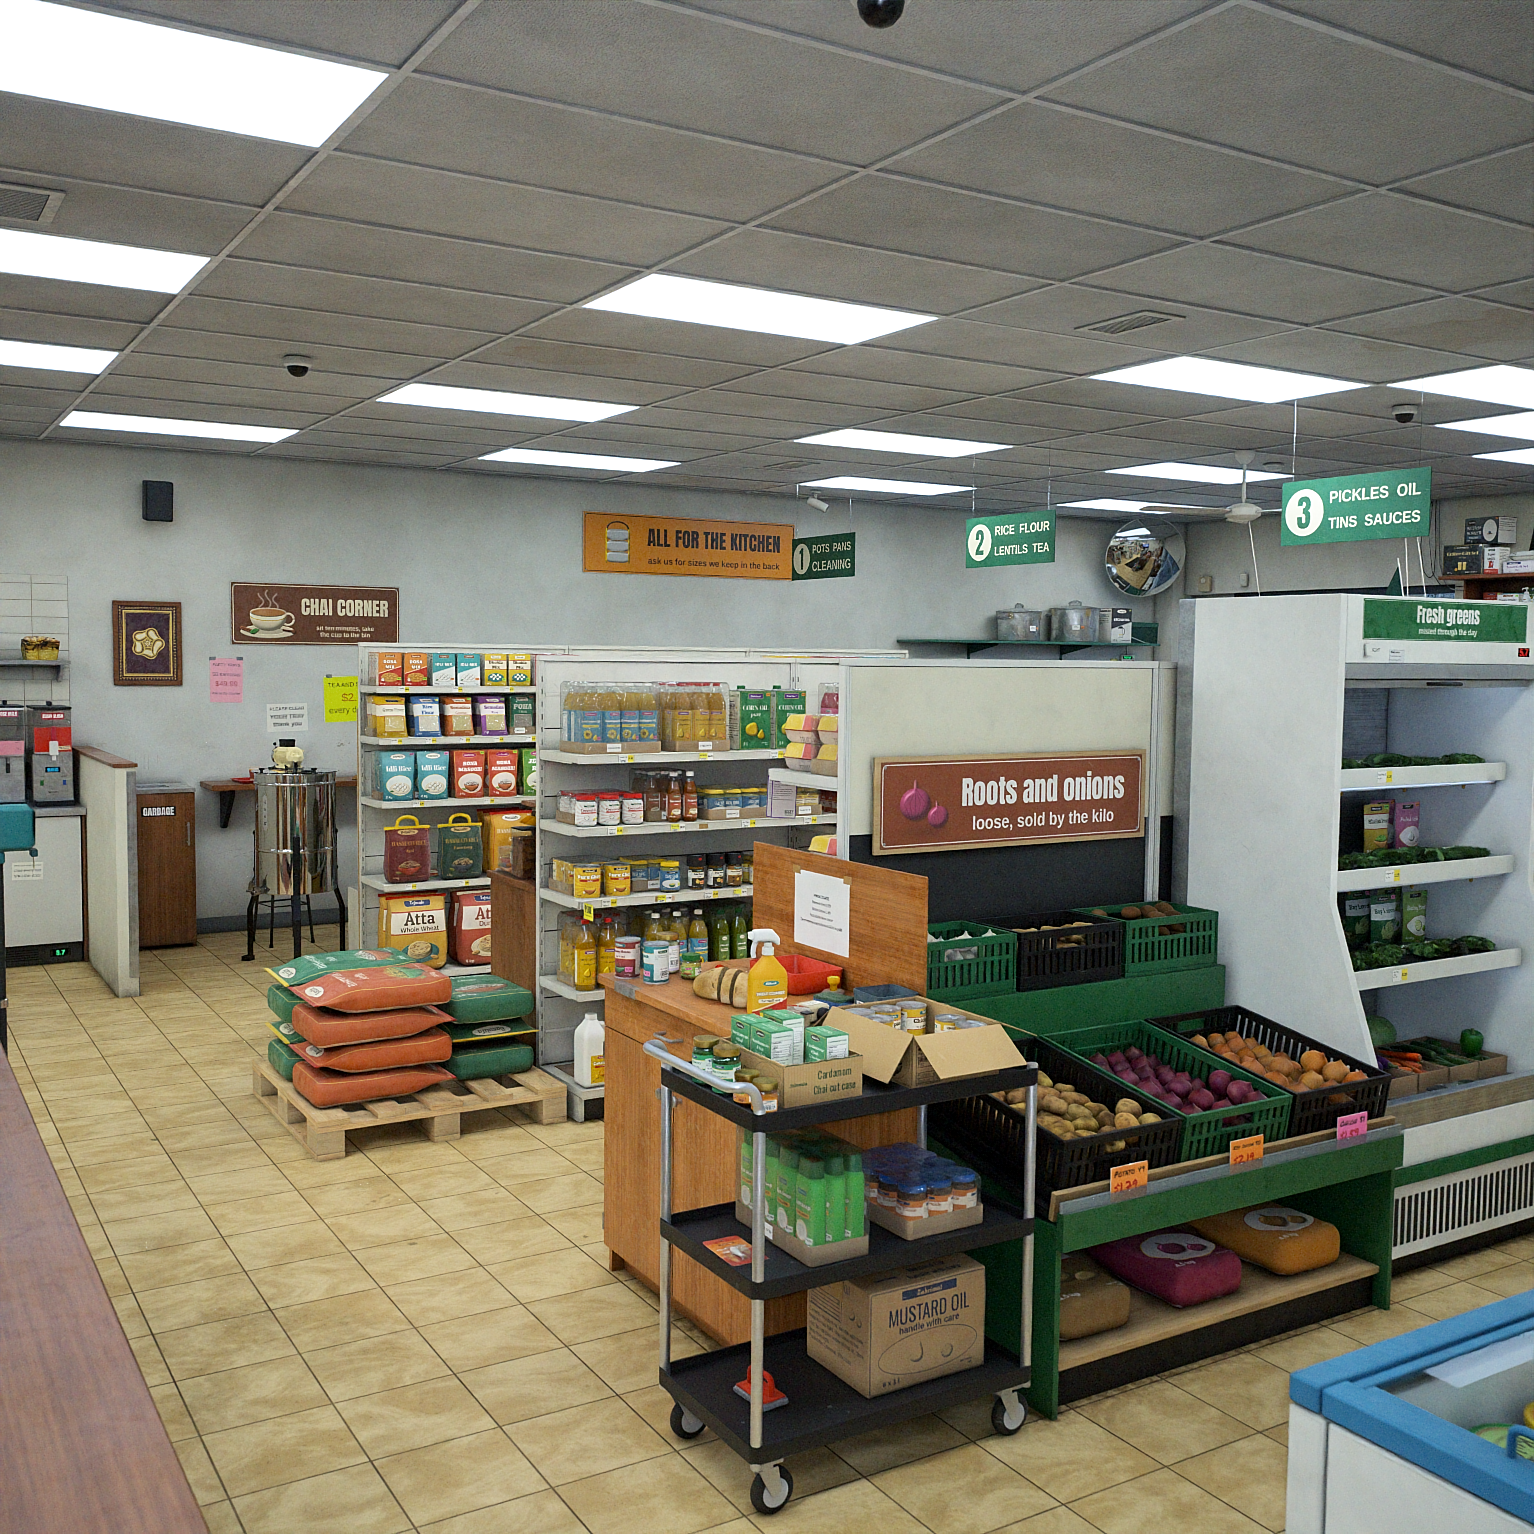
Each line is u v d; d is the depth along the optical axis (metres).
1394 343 5.979
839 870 4.262
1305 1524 2.012
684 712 6.086
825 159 3.855
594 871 5.915
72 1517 1.110
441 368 6.704
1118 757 4.819
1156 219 4.370
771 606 11.847
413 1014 5.711
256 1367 3.856
